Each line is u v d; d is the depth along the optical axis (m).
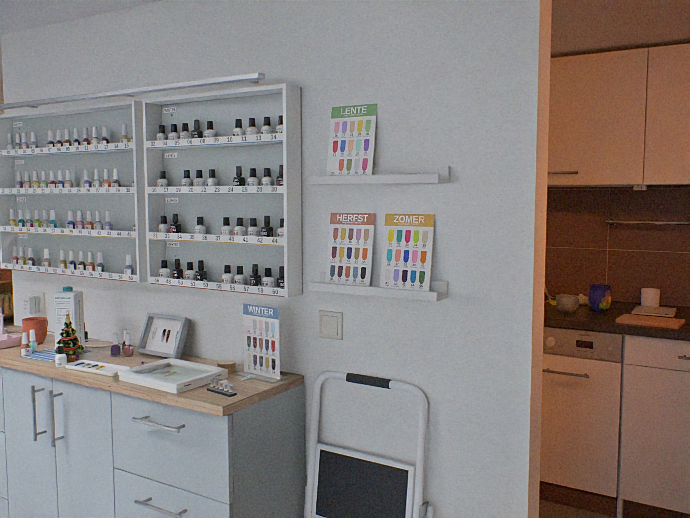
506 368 1.713
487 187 1.702
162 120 2.283
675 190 3.197
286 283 1.967
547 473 3.021
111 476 2.032
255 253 2.113
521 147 1.648
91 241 2.531
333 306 1.980
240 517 1.820
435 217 1.784
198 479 1.834
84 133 2.443
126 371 1.985
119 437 1.997
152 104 2.248
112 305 2.507
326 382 2.015
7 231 2.693
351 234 1.914
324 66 1.931
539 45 1.611
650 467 2.788
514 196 1.667
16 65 2.704
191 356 2.273
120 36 2.370
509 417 1.719
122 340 2.493
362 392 1.950
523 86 1.634
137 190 2.278
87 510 2.108
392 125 1.830
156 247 2.292
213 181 2.124
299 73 1.979
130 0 2.250
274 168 2.047
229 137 2.039
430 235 1.784
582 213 3.432
